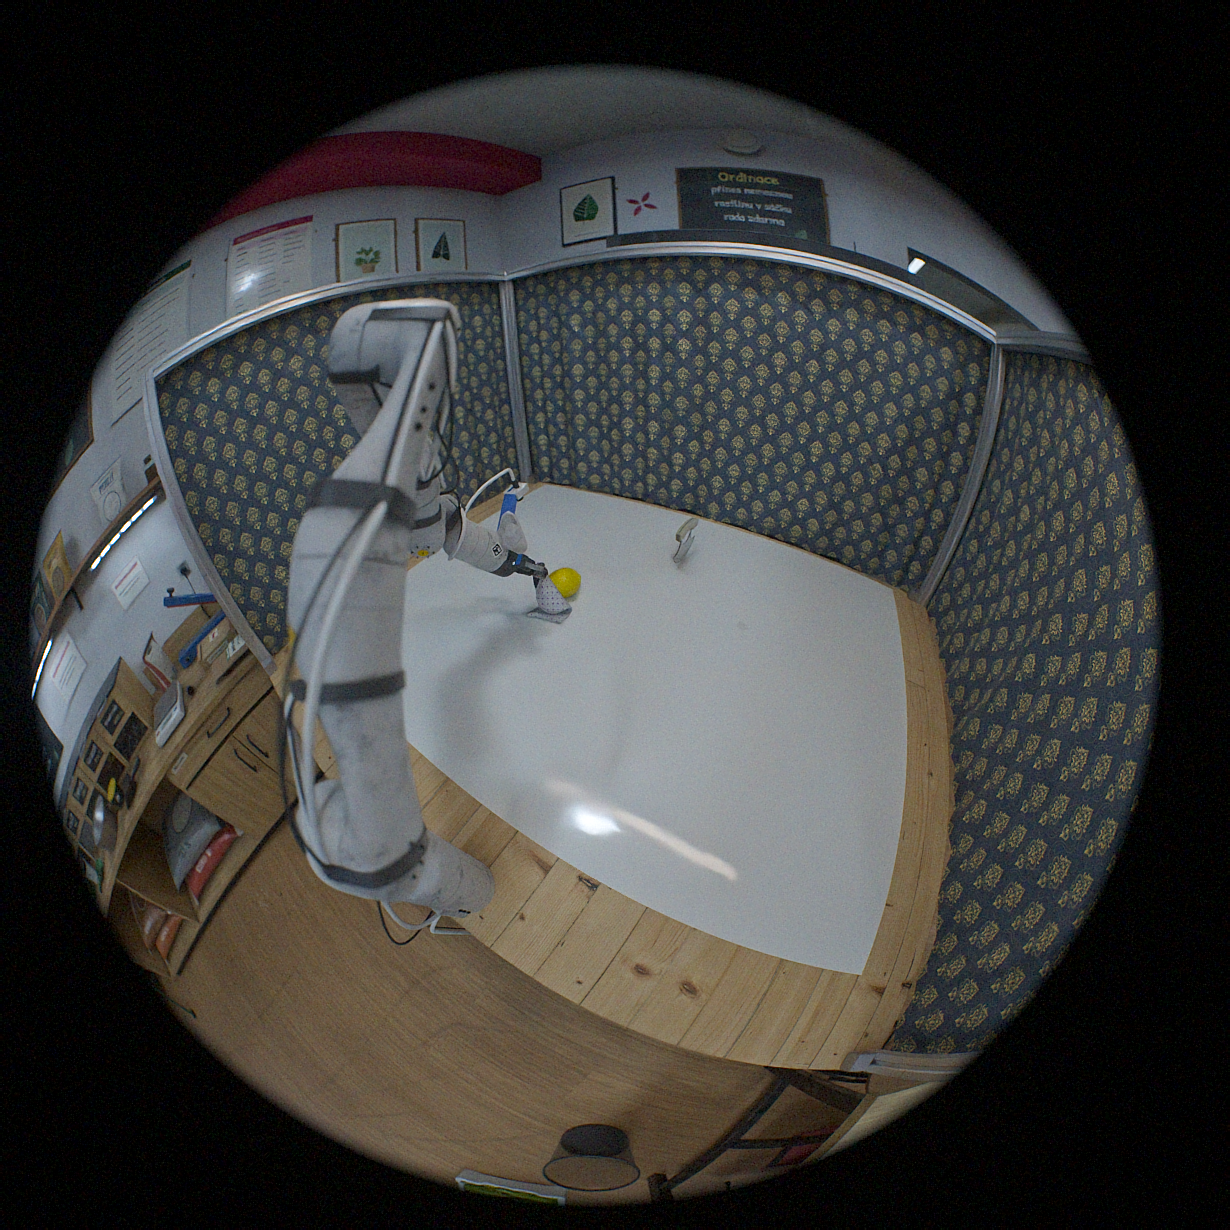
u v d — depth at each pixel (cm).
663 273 68.3
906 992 18.4
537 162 65.4
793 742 57.8
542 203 94.9
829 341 60.1
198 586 83.3
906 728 55.9
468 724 63.7
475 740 61.3
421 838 23.8
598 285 79.5
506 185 80.0
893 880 35.4
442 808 51.8
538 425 130.5
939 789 44.4
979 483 50.9
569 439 129.2
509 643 78.5
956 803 40.5
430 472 33.8
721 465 103.9
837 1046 16.2
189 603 72.8
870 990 22.3
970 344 29.8
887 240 38.9
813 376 69.6
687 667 71.9
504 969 77.3
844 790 49.5
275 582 73.4
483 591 92.5
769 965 31.3
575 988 31.9
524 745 60.6
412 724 63.4
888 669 67.7
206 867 61.4
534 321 98.7
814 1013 22.9
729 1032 24.2
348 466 17.6
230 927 54.7
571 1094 40.7
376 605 19.8
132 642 51.6
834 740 56.9
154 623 63.2
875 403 63.9
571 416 119.9
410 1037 50.6
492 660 75.0
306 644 17.3
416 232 80.6
